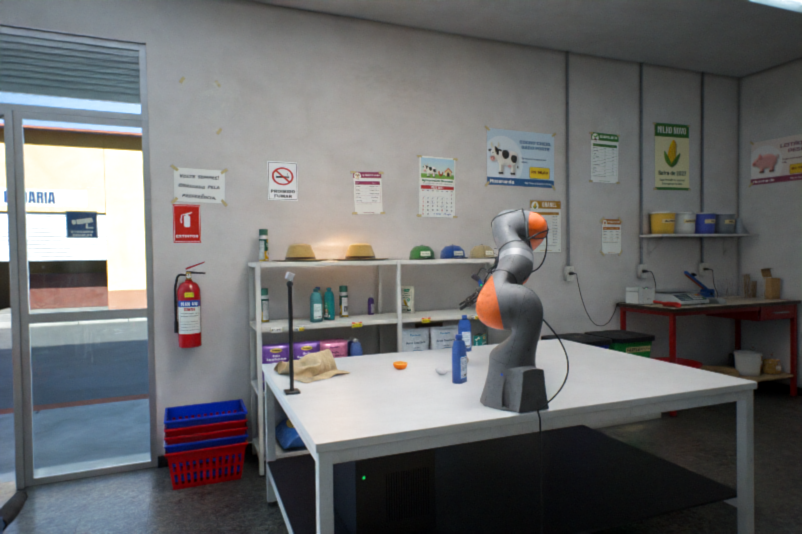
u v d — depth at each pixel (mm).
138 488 3037
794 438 3696
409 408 1958
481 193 4160
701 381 2309
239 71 3467
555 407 1945
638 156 4753
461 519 2142
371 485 1982
